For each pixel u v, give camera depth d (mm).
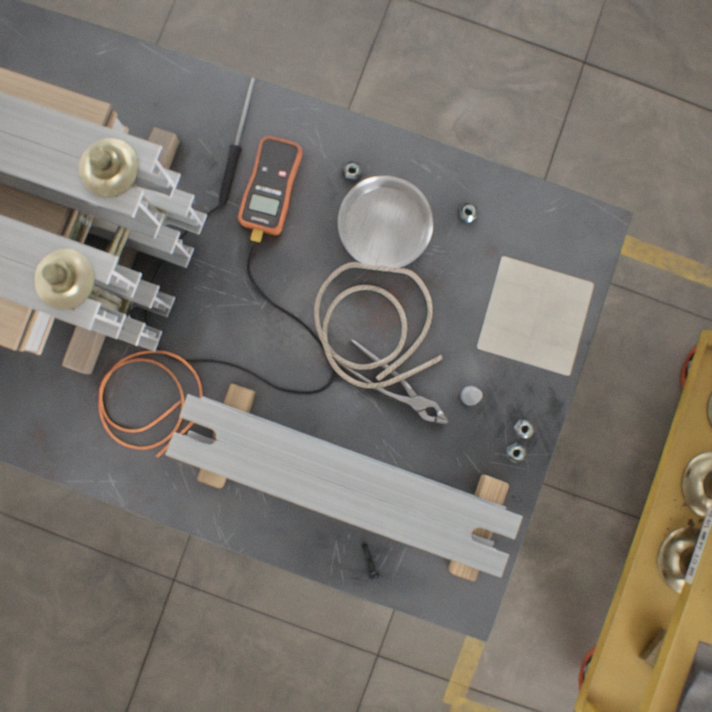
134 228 1041
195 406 1133
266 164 1289
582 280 1305
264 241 1309
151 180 1016
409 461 1284
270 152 1290
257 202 1284
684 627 1395
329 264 1306
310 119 1324
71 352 1255
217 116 1324
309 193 1315
